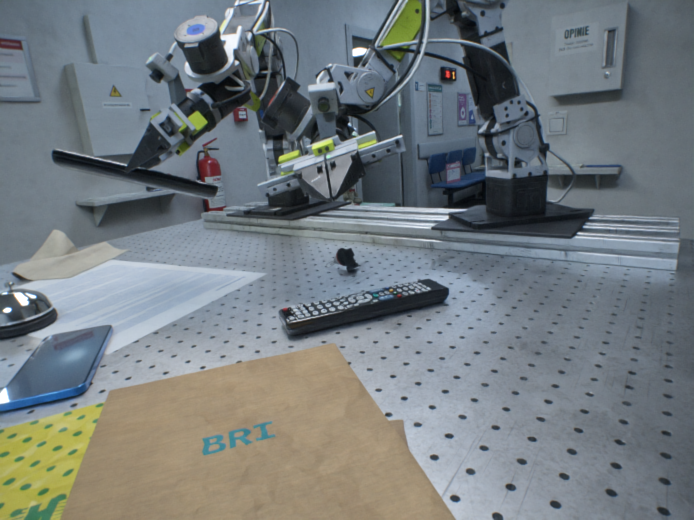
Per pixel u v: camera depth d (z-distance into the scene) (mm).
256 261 823
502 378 383
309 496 269
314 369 421
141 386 413
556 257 690
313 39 3702
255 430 335
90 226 2428
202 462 305
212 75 621
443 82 5746
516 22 1924
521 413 335
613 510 247
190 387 404
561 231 679
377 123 5367
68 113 2286
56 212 2287
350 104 646
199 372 430
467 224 761
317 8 3703
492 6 669
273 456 305
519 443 304
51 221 2273
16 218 2150
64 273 841
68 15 2241
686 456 281
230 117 3104
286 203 1077
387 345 459
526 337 453
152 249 992
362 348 457
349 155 555
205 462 305
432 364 415
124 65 2488
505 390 366
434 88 5544
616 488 261
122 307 634
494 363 408
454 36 5872
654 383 359
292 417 349
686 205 1740
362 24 4225
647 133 1753
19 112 2117
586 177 1920
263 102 981
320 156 577
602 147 1856
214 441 326
